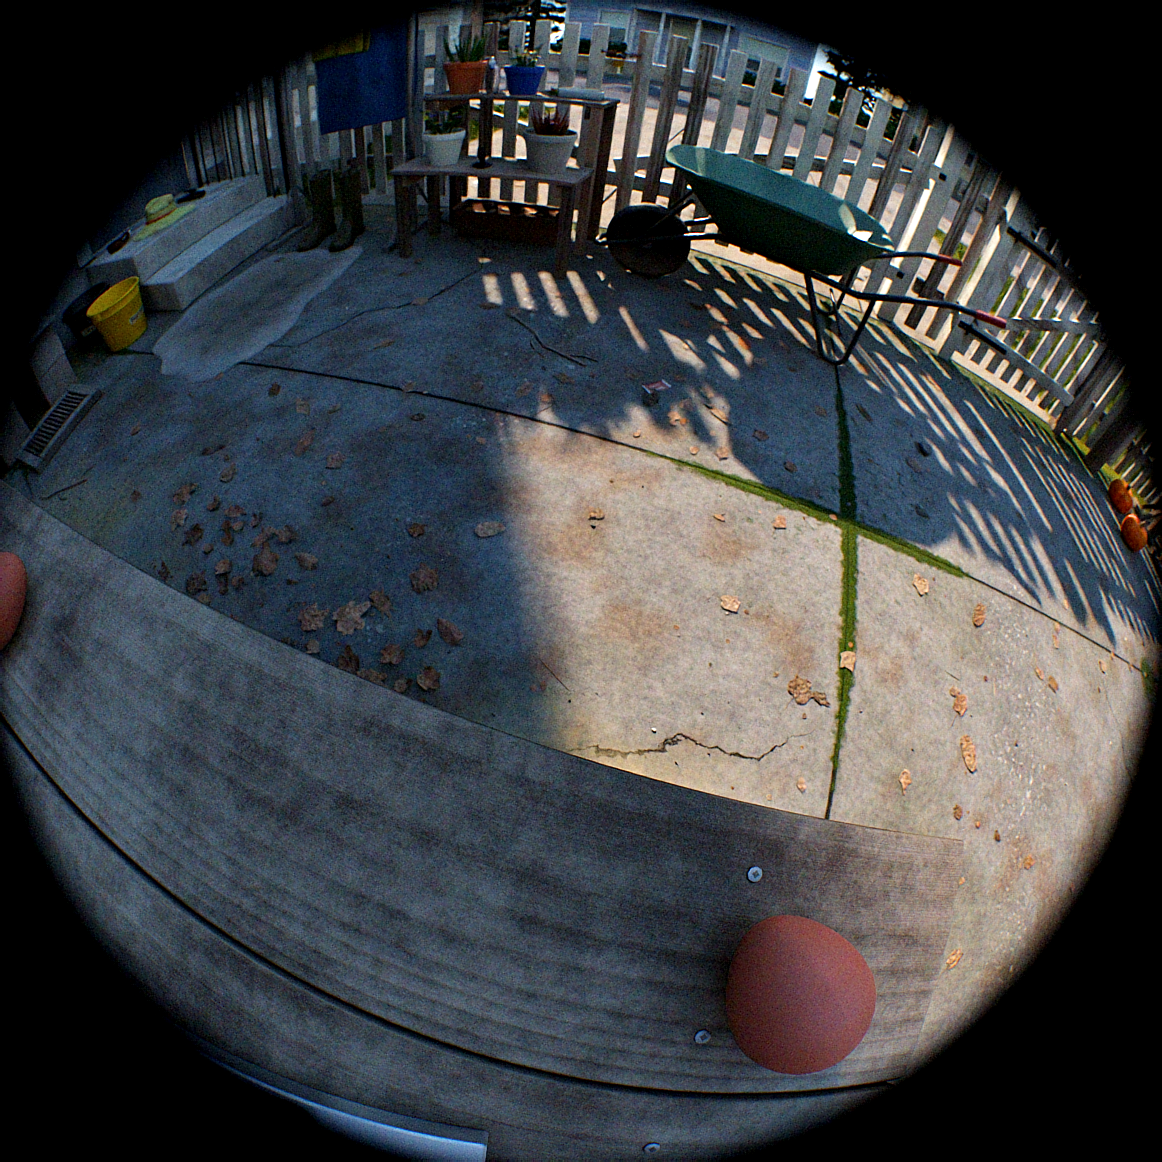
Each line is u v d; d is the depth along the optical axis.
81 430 1.334
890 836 0.208
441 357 1.550
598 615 1.158
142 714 0.202
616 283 1.881
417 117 1.772
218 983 0.145
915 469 1.531
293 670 0.226
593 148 1.527
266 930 0.165
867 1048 0.149
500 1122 0.131
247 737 0.207
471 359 1.553
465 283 1.801
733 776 1.005
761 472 1.422
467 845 0.198
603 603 1.173
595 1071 0.150
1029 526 1.508
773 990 0.135
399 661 1.057
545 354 1.591
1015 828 0.939
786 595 1.228
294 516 1.214
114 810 0.174
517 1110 0.136
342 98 1.509
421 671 1.059
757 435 1.494
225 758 0.200
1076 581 1.411
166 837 0.175
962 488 1.534
